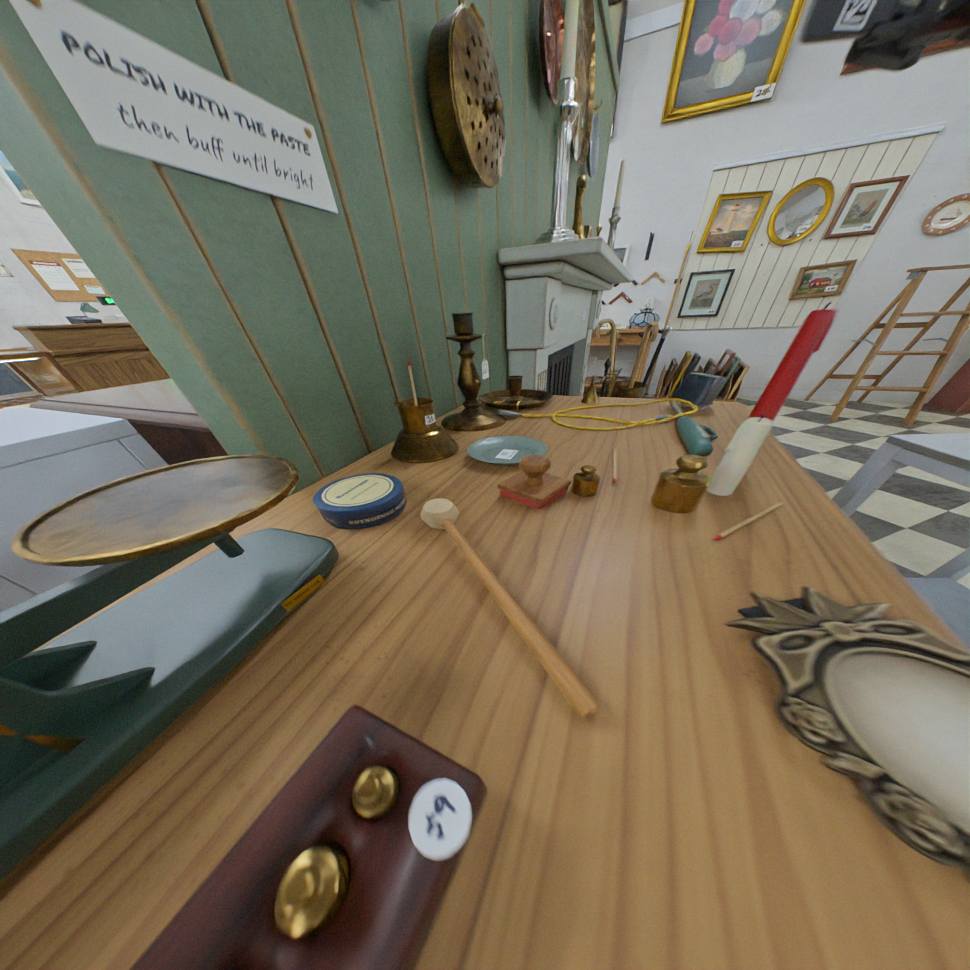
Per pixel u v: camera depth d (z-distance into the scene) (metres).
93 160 0.186
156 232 0.216
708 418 0.517
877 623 0.170
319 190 0.305
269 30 0.246
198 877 0.110
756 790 0.123
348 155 0.326
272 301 0.293
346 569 0.243
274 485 0.179
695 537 0.257
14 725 0.117
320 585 0.216
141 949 0.098
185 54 0.210
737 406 0.568
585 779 0.128
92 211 0.195
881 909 0.098
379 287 0.401
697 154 2.228
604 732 0.142
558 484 0.311
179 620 0.181
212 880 0.091
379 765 0.114
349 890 0.088
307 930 0.080
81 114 0.179
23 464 0.286
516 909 0.101
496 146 0.467
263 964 0.079
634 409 0.582
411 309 0.470
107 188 0.193
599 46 0.929
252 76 0.244
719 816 0.117
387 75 0.344
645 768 0.130
